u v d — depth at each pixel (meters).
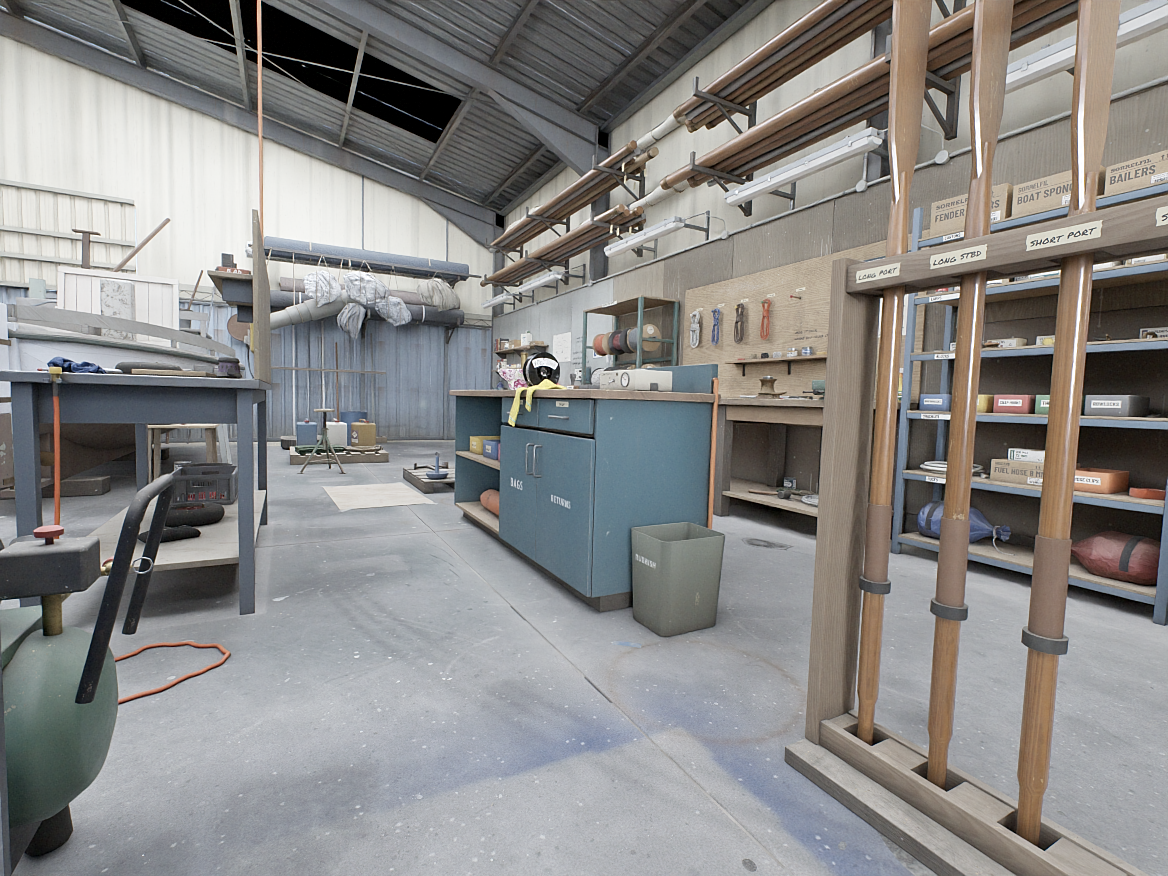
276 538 3.177
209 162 8.645
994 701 1.613
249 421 2.046
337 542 3.129
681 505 2.325
